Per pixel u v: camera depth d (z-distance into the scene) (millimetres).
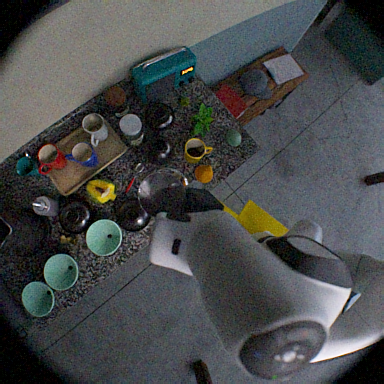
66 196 743
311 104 2067
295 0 1102
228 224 243
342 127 2083
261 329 132
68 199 743
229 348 147
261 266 173
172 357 1429
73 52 538
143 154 820
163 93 838
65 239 692
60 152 695
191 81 854
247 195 1762
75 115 734
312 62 2196
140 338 1422
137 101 858
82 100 724
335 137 2039
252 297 149
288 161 1889
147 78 718
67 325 1354
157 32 695
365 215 1929
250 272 168
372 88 2311
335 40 2254
